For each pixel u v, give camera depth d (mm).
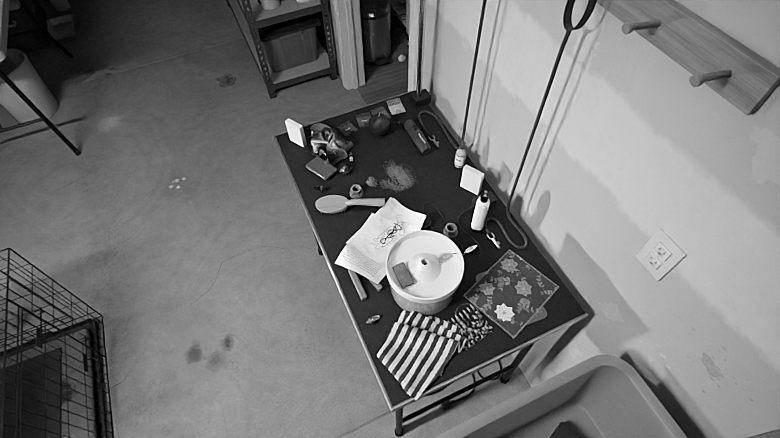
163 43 3292
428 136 1611
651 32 770
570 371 1056
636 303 1078
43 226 2386
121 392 1889
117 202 2465
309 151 1557
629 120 904
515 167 1368
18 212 2444
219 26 3396
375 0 2836
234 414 1828
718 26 685
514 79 1215
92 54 3238
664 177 875
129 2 3622
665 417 994
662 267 954
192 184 2523
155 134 2757
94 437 1752
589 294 1245
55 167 2624
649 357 1104
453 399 1839
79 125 2821
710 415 984
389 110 1694
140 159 2642
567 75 1022
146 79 3061
